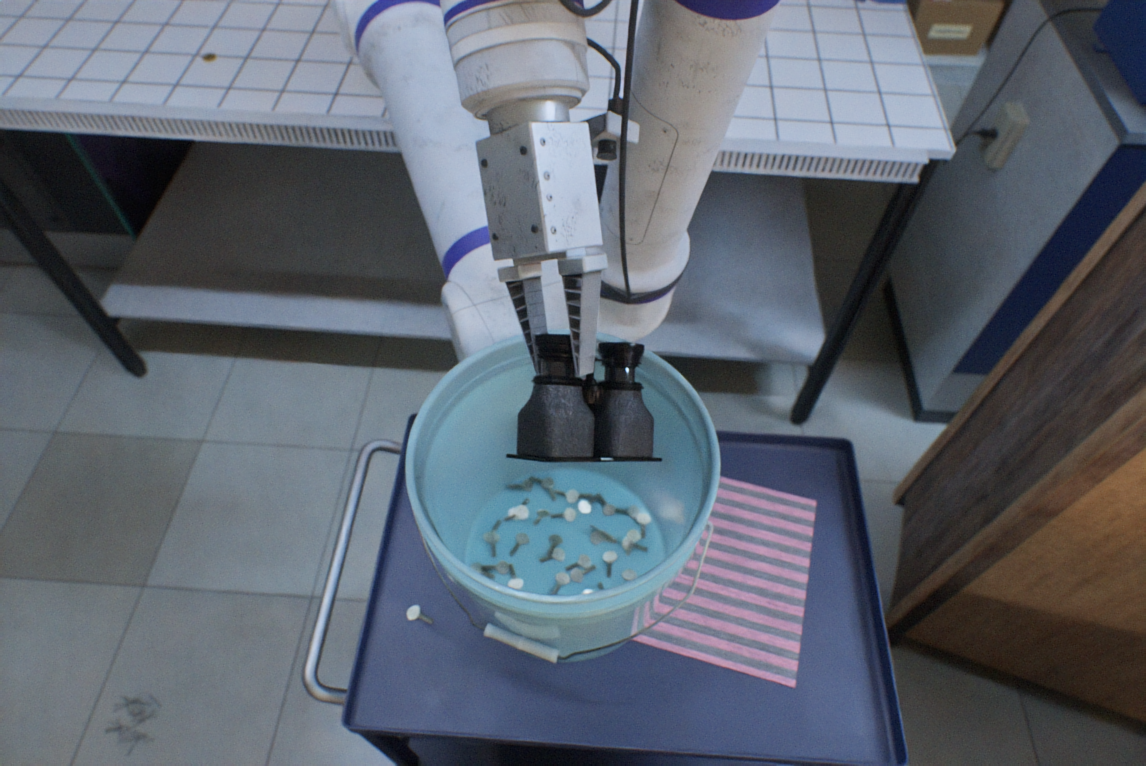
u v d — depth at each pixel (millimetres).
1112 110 1263
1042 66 1482
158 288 1947
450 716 849
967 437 1497
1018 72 1568
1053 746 1544
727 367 2100
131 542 1790
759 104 1311
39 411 2002
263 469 1905
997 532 1187
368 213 2115
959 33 2754
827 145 1251
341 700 861
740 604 922
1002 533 1171
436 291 1947
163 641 1657
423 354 2120
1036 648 1415
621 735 838
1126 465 957
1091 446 982
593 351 547
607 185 737
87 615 1689
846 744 834
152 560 1765
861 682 872
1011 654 1471
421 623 909
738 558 956
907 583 1578
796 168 1263
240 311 1904
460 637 900
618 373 590
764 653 888
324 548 1784
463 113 976
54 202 2052
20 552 1774
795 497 1006
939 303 1870
